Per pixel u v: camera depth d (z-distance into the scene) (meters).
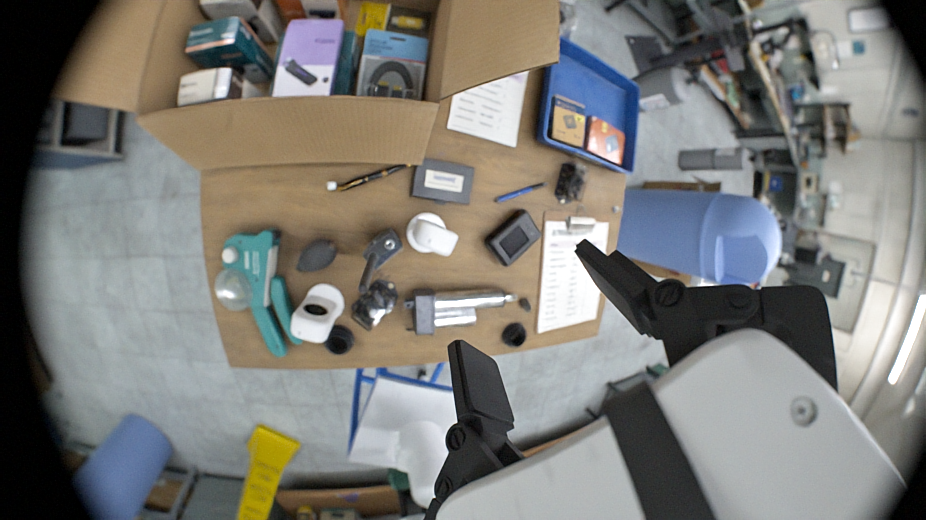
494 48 0.190
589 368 1.952
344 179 0.389
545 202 0.552
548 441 2.047
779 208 2.727
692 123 1.830
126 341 0.574
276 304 0.355
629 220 1.295
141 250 0.590
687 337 0.054
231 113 0.169
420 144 0.321
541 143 0.513
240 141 0.217
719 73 1.463
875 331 1.181
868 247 1.974
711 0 1.029
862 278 2.112
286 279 0.385
